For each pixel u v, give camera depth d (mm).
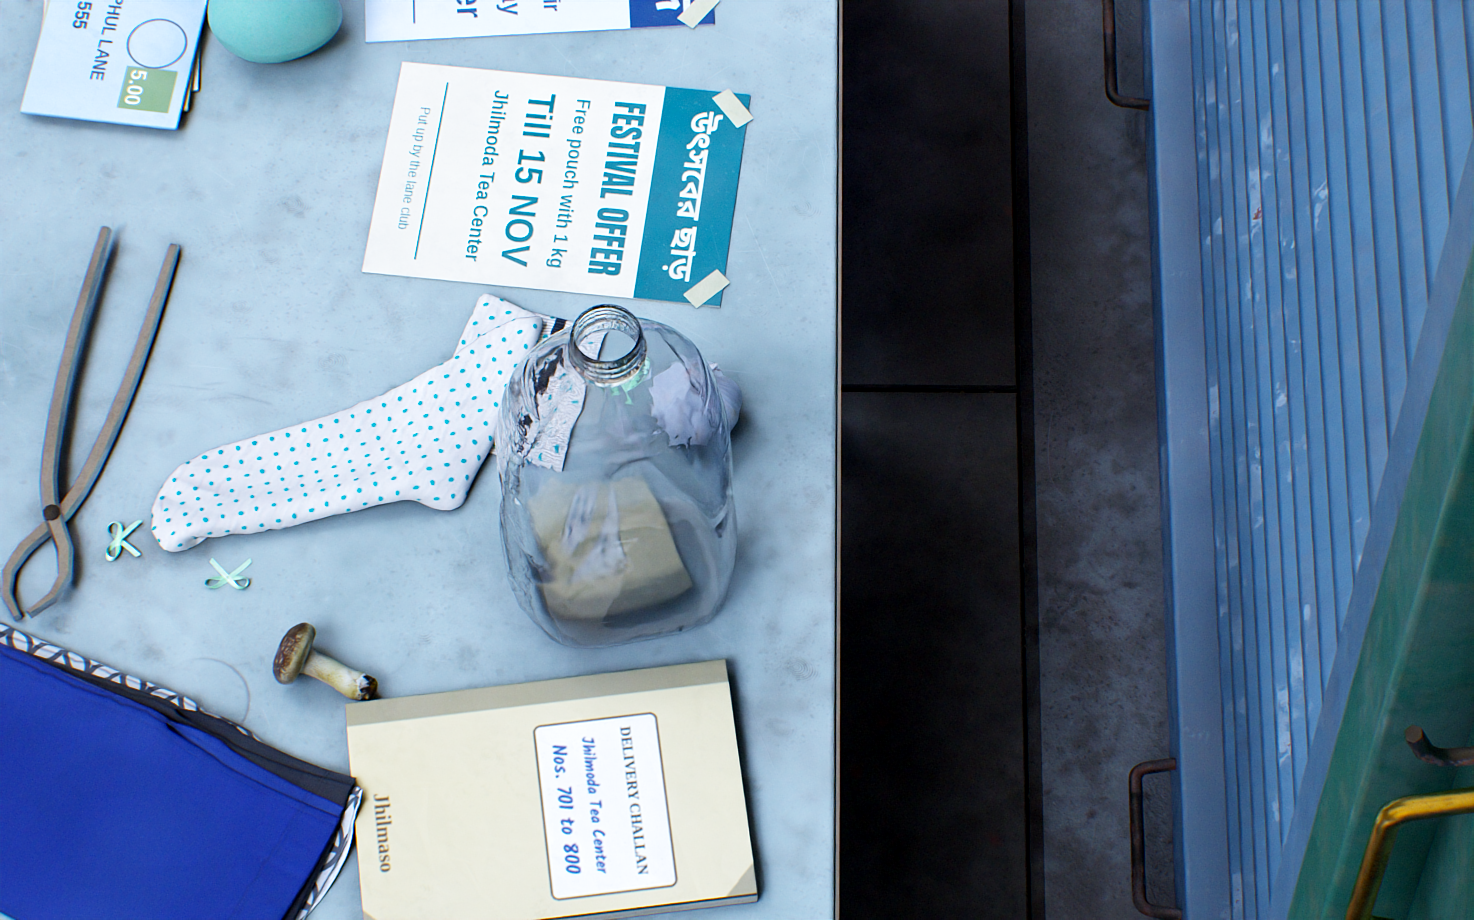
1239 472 2838
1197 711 2968
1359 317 2216
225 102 2422
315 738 2221
